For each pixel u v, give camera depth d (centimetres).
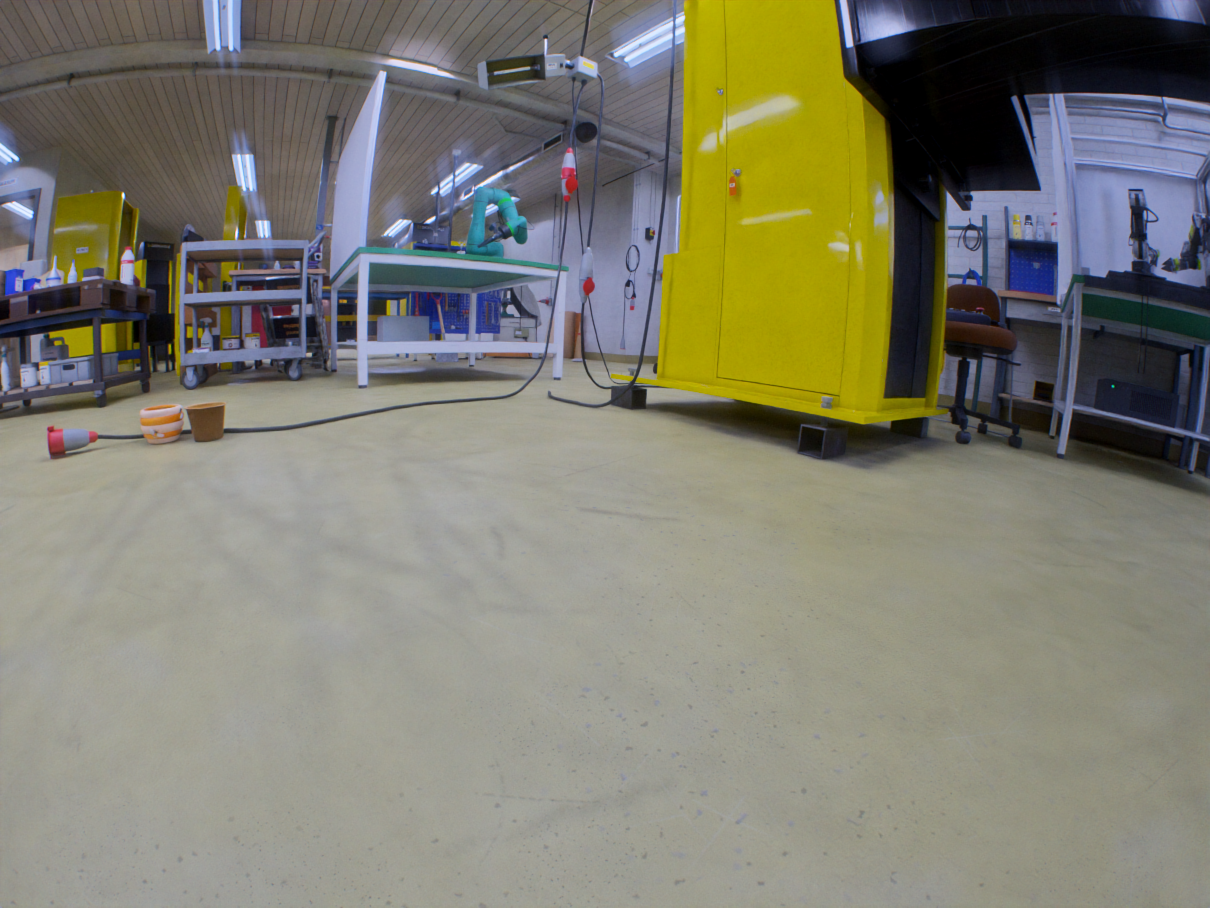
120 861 9.6
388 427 128.6
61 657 21.1
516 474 90.0
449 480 83.7
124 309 163.6
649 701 32.5
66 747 14.0
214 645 30.8
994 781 20.0
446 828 20.2
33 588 26.9
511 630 40.8
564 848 19.8
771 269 131.8
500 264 257.1
